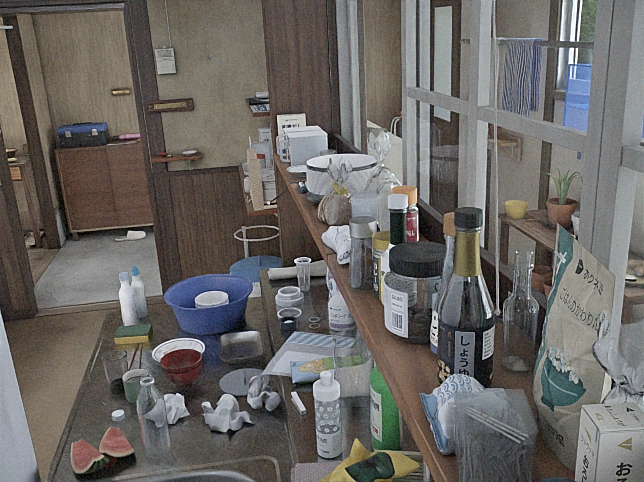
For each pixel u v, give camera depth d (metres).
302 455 1.384
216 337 2.187
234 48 4.153
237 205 4.481
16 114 6.022
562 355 0.629
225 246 4.560
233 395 1.828
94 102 6.100
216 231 4.515
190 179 4.371
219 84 4.208
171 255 4.511
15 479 1.460
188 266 4.561
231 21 4.099
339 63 2.281
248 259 4.096
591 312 0.585
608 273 0.560
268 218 4.546
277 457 1.557
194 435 1.660
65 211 6.271
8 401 1.482
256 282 3.527
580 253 0.628
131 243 5.988
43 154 5.688
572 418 0.626
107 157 5.952
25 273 4.400
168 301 2.216
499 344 0.892
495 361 0.849
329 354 1.804
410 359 0.865
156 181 4.333
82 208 6.060
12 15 5.198
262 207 3.243
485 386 0.767
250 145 4.068
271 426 1.680
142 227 6.471
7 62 5.872
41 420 3.265
